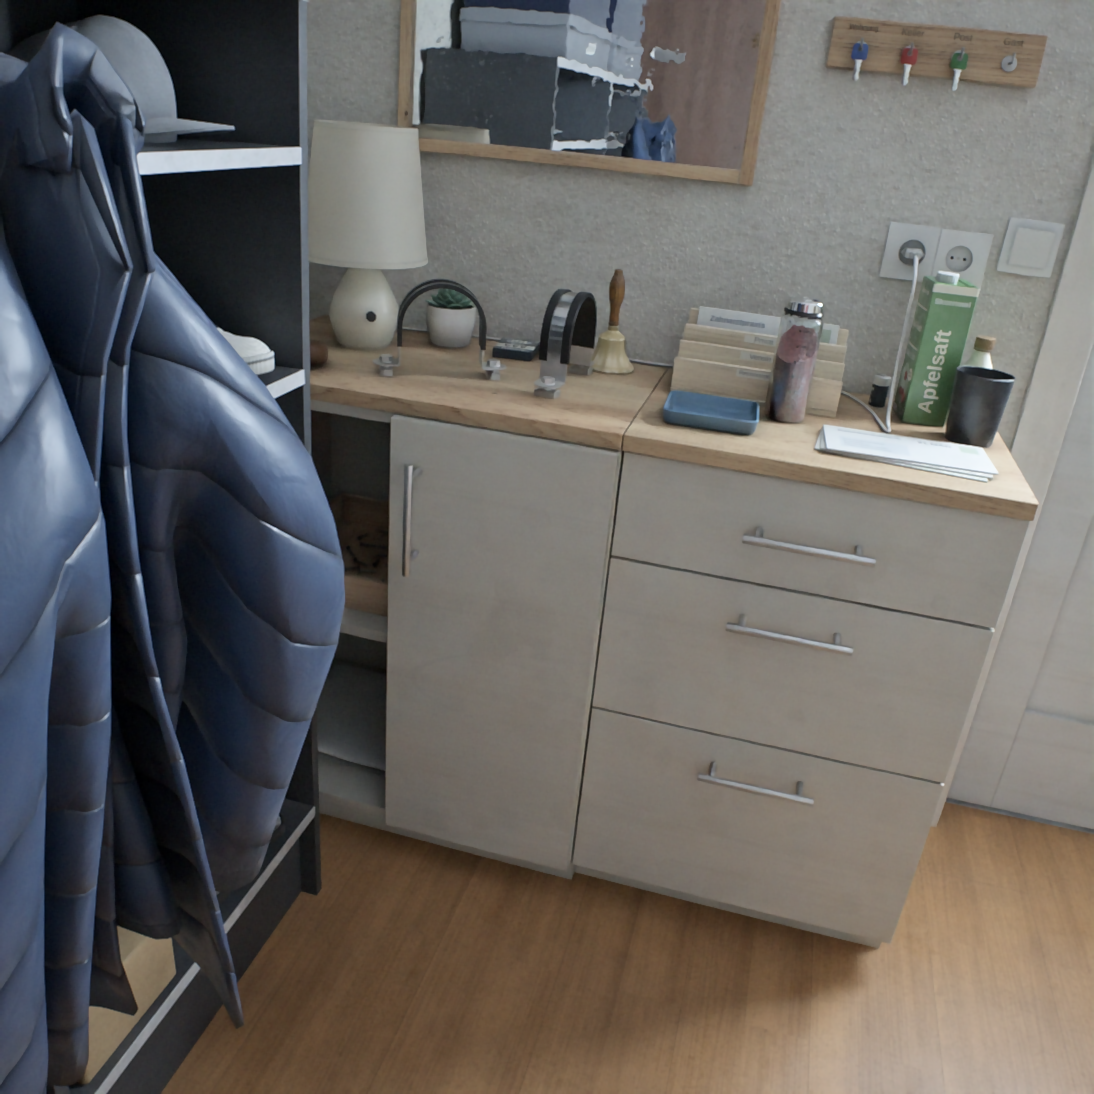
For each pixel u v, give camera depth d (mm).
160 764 784
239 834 939
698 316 1521
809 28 1391
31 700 521
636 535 1310
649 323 1625
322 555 803
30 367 522
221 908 1271
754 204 1507
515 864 1656
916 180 1432
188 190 1131
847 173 1454
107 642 613
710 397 1382
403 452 1332
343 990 1391
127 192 561
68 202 530
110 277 552
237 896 1292
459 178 1614
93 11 1075
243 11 1032
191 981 1246
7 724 509
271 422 725
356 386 1347
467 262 1667
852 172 1452
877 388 1477
